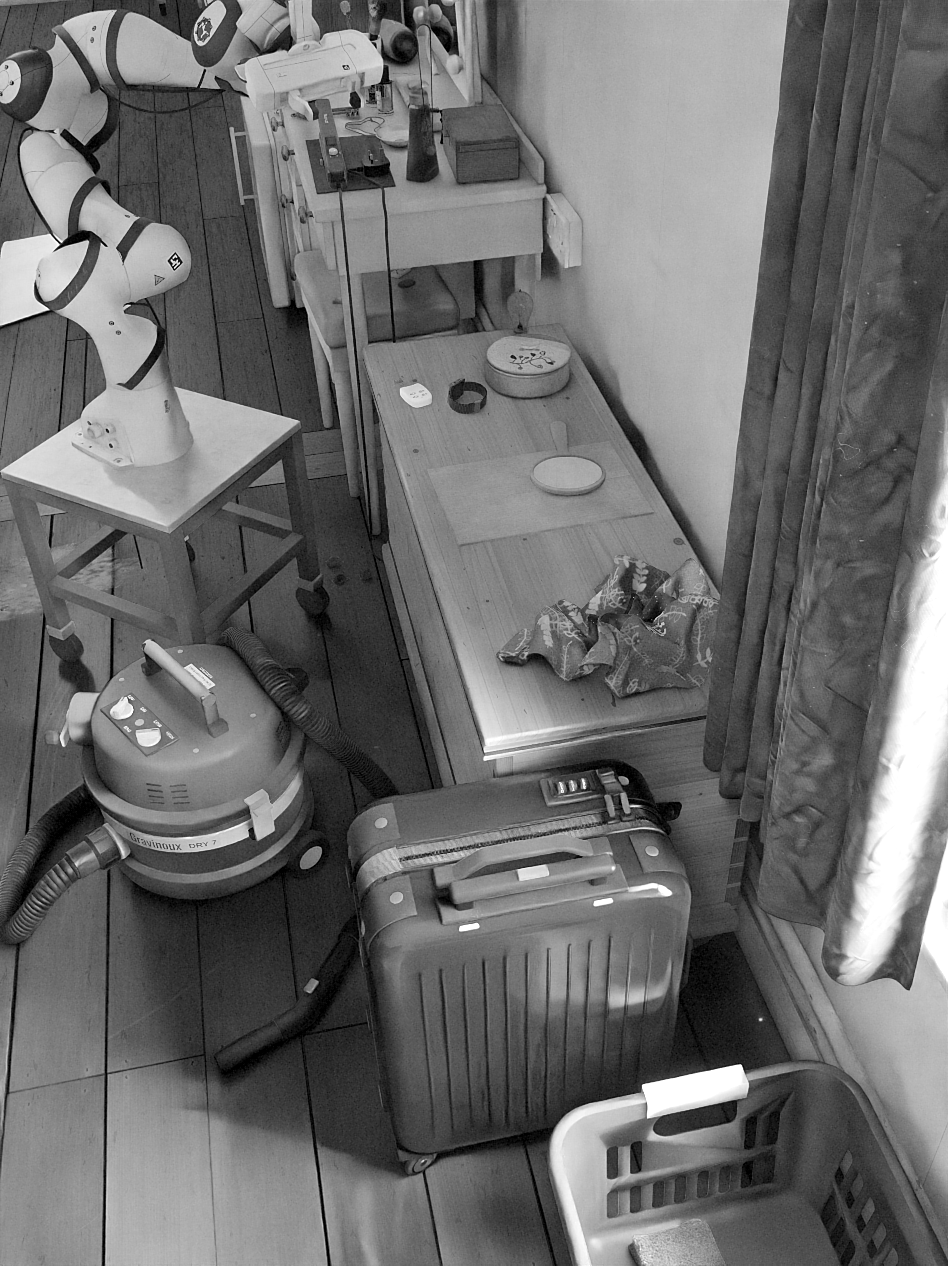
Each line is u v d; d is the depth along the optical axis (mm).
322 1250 1635
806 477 1231
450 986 1428
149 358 2160
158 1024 1899
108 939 2032
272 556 2450
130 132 5009
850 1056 1638
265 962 1978
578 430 2082
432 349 2315
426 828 1481
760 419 1295
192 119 5109
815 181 1083
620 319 2159
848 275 1038
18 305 3816
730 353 1692
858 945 1318
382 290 2777
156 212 4361
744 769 1540
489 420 2115
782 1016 1827
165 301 3816
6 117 5199
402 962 1384
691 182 1736
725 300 1681
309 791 2124
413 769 2289
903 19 869
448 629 1710
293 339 3600
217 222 4277
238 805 1911
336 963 1925
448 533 1869
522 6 2480
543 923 1395
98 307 2065
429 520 1896
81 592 2381
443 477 1978
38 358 3557
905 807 1204
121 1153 1744
